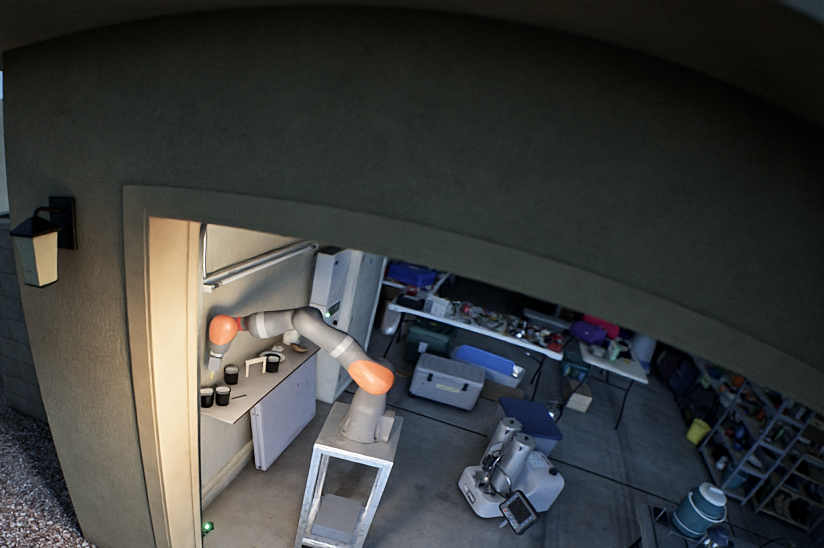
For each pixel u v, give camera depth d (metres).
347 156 0.942
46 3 0.640
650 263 0.793
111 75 0.999
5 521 2.777
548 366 5.678
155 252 1.340
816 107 0.363
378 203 0.984
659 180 0.686
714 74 0.480
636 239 0.780
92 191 1.266
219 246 2.097
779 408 3.031
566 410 4.758
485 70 0.705
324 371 4.142
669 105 0.583
